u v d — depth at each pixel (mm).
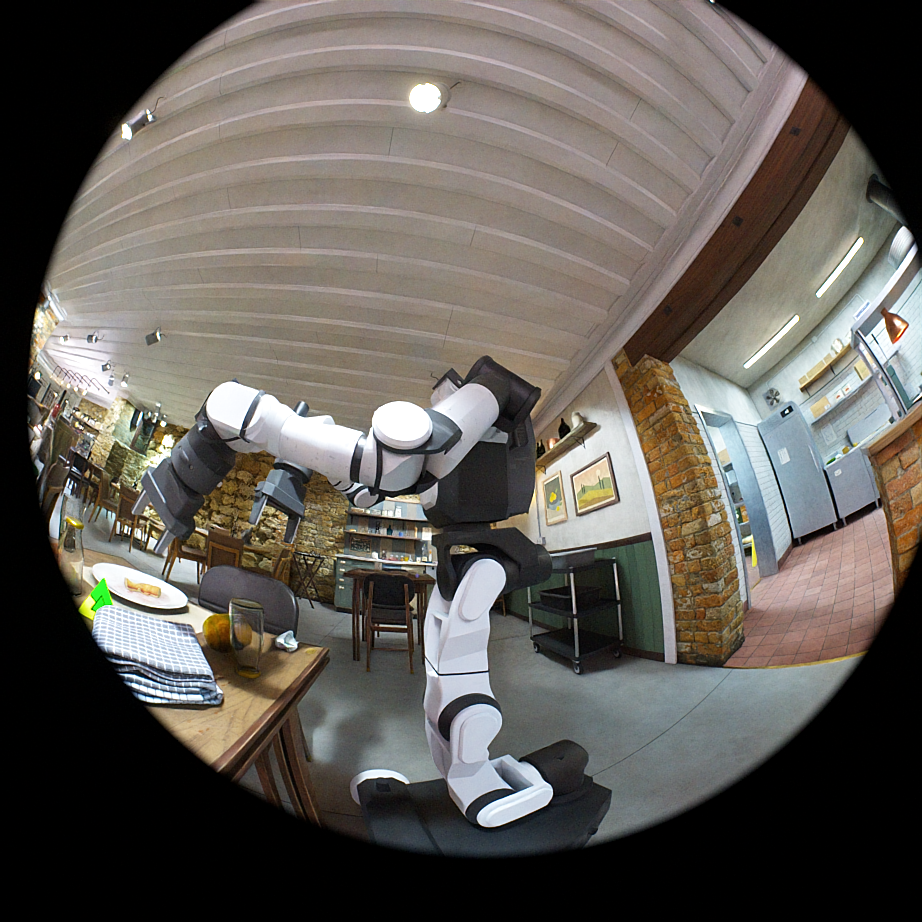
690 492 1268
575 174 1089
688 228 1225
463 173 1095
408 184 1136
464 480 534
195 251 1037
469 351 2310
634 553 1564
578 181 1131
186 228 841
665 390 1639
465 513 516
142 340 1465
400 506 4145
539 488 3234
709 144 702
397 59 496
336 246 1394
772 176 544
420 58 512
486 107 790
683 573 1133
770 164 516
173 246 897
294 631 489
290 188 980
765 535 1578
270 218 1080
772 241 833
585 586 1837
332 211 1169
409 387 2755
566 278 1724
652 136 802
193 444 199
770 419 2401
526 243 1484
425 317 1994
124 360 1573
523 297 1844
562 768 199
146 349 1578
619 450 1997
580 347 2297
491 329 2135
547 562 568
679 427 1478
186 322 1538
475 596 424
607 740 397
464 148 986
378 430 293
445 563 492
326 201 1122
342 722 500
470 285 1746
